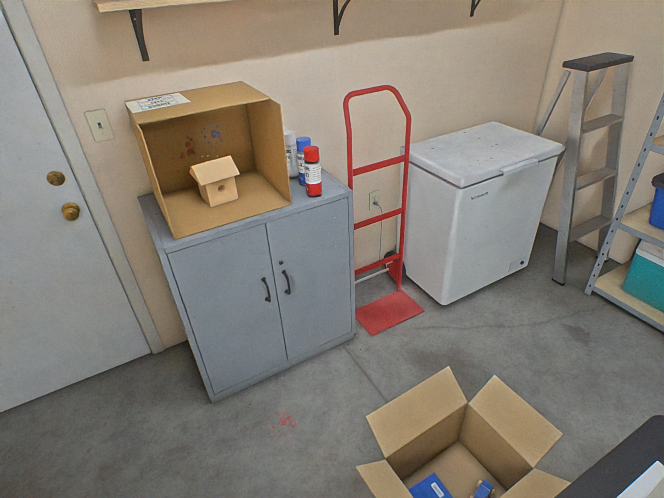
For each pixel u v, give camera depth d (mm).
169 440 1819
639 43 2213
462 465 1672
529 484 1329
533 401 1897
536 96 2774
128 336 2105
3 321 1764
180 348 2254
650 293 2228
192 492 1635
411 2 1991
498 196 2122
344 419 1866
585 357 2086
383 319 2358
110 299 1959
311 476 1666
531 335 2220
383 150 2346
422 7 2034
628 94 2337
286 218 1647
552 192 2959
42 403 2003
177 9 1536
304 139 1699
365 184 2401
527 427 1466
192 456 1755
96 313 1958
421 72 2217
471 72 2391
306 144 1692
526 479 1356
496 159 2059
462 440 1735
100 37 1462
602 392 1919
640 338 2170
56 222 1681
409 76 2191
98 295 1920
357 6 1869
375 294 2544
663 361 2045
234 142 1834
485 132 2369
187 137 1722
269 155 1706
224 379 1911
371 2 1893
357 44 1958
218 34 1644
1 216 1575
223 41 1665
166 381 2079
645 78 2240
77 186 1656
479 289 2539
